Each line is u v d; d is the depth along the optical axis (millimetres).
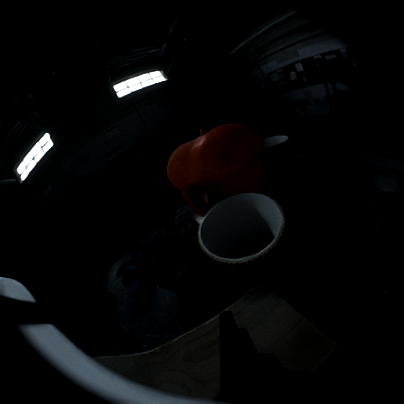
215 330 61
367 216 72
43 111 993
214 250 147
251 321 56
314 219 153
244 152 167
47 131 1235
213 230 166
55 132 1483
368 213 72
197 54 2525
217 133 179
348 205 114
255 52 1914
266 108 3384
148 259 253
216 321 67
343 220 109
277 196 254
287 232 174
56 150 1626
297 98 2219
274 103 2993
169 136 3048
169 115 2887
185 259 247
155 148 2952
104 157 2361
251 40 1338
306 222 161
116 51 775
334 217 125
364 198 90
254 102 3570
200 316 133
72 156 1914
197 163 191
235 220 181
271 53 1624
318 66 769
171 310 158
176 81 2655
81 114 1745
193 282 165
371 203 73
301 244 142
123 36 821
